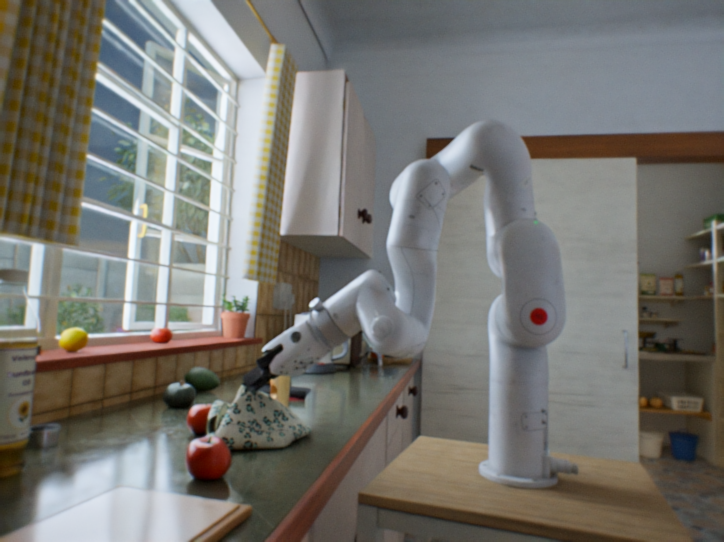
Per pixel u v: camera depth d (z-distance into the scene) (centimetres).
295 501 60.8
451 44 289.1
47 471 68.1
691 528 283.0
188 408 114.8
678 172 490.1
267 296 211.4
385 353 77.5
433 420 268.9
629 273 258.4
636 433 250.9
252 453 80.6
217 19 168.1
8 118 79.6
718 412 413.6
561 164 269.5
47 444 78.8
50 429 82.7
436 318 273.7
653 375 477.2
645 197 493.3
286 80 194.7
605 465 92.3
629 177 262.7
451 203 278.1
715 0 246.2
